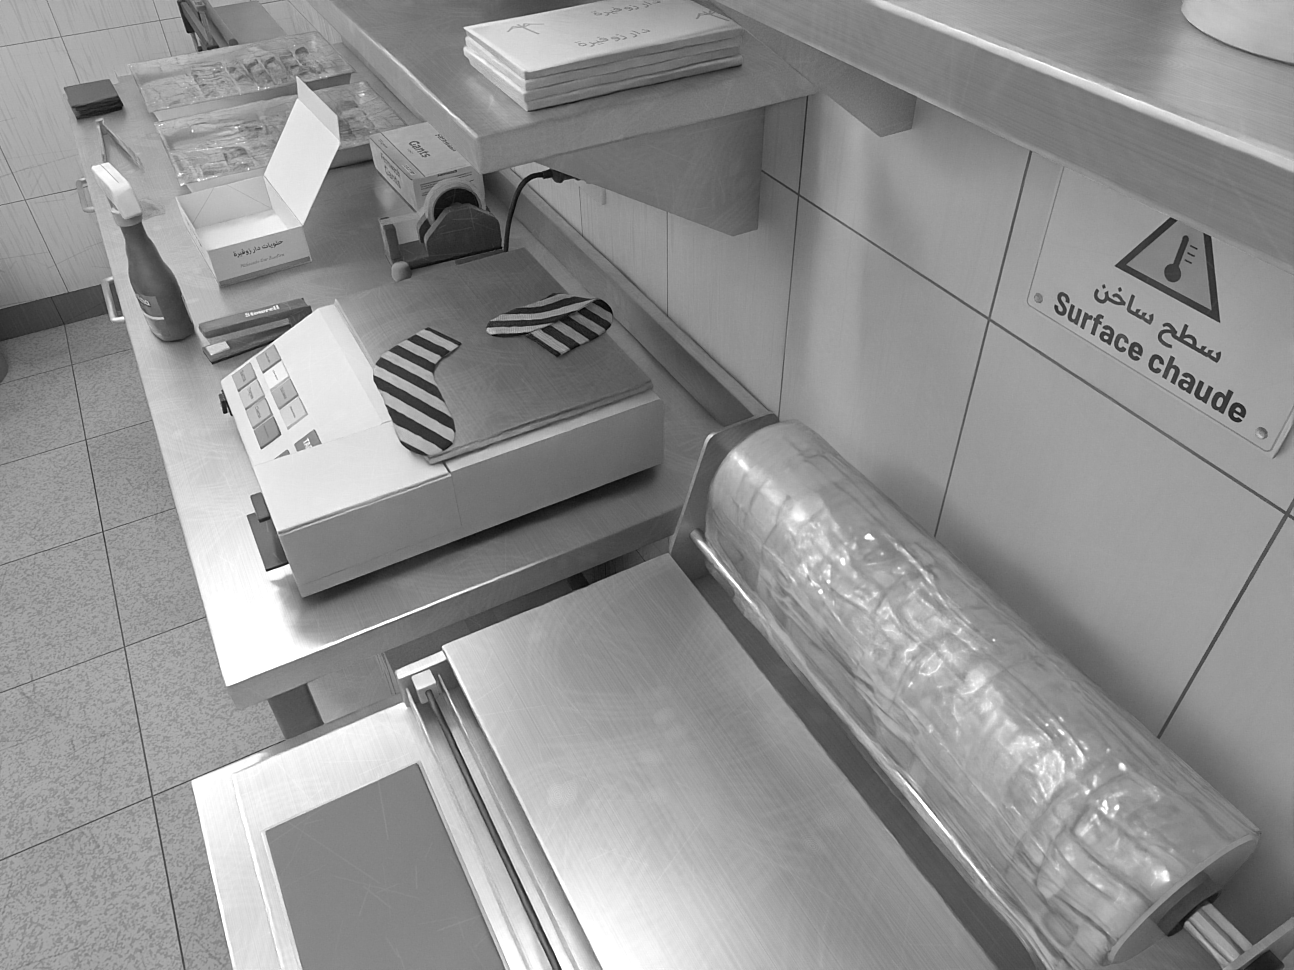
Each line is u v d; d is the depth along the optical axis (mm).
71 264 2943
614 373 1052
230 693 913
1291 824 660
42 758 1874
